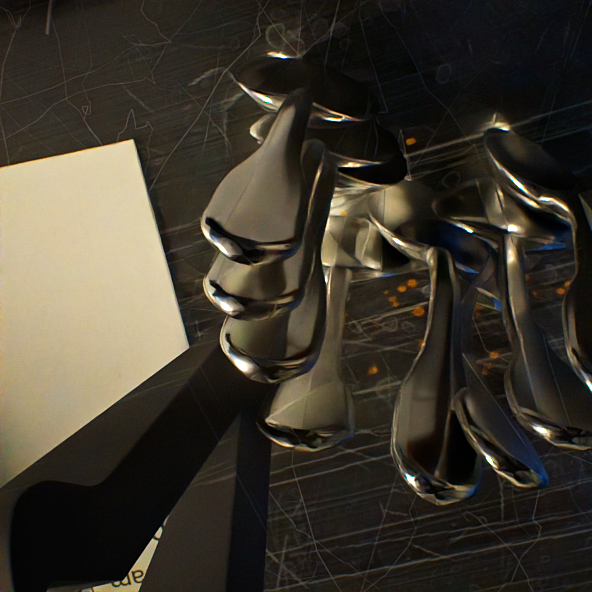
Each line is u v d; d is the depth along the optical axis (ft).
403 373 0.991
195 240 0.974
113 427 0.503
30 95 0.952
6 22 0.940
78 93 0.948
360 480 1.021
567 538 1.020
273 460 1.023
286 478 1.026
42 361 1.010
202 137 0.949
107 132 0.955
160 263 0.977
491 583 1.037
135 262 0.979
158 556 0.536
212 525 0.533
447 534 1.028
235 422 0.564
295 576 1.052
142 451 0.475
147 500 0.469
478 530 1.025
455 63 0.917
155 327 0.993
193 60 0.933
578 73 0.912
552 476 1.005
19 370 1.014
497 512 1.019
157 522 0.472
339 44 0.920
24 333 1.005
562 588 1.033
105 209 0.969
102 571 0.429
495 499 1.015
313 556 1.045
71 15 0.932
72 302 0.993
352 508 1.029
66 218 0.973
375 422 1.005
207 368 0.547
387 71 0.923
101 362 1.006
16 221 0.978
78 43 0.937
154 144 0.954
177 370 0.548
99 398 1.015
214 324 0.993
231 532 0.526
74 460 0.481
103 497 0.442
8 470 1.041
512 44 0.910
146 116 0.948
